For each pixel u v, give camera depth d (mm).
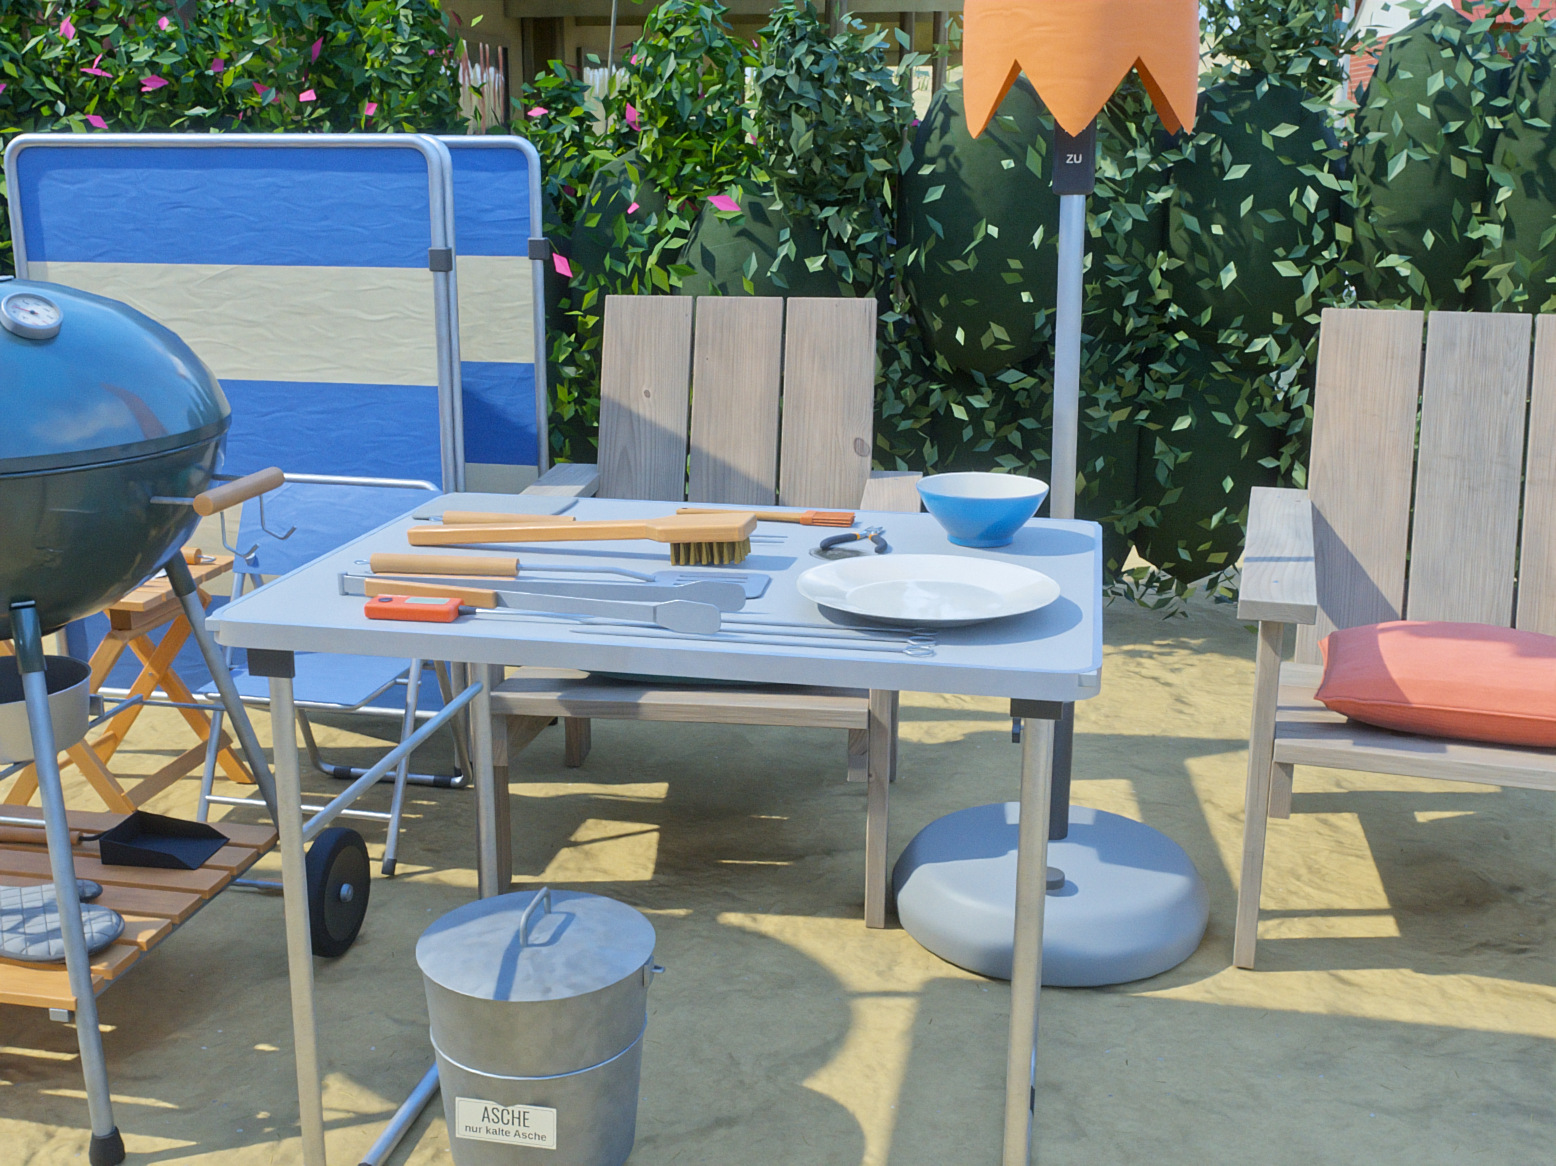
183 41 3873
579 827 2734
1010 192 3433
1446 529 2632
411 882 2531
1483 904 2464
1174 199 3563
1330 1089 1978
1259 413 3648
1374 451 2676
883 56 3542
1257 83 3542
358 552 1745
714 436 2890
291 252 2748
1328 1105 1945
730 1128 1894
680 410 2902
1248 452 3664
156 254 2798
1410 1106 1943
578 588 1536
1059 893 2246
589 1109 1746
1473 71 3302
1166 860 2356
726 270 3539
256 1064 2030
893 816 2786
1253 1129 1895
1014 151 3433
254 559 2683
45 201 2815
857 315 2885
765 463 2876
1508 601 2595
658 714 2314
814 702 2321
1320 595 2675
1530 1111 1936
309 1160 1654
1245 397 3525
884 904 2368
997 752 3086
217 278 2788
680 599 1520
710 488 2882
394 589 1541
